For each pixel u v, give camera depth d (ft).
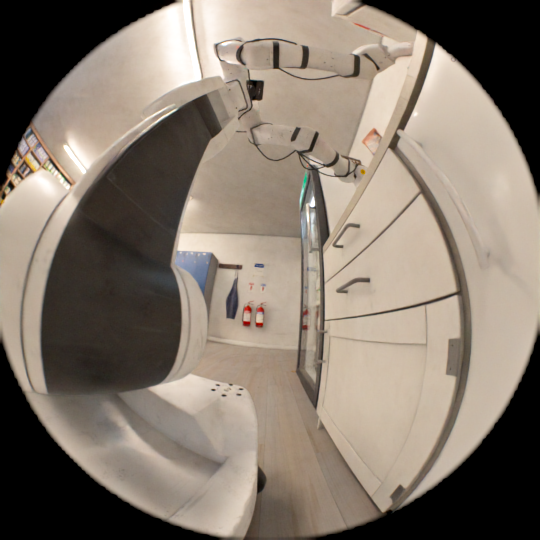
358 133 3.925
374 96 2.202
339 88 2.560
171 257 0.455
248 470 0.226
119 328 0.189
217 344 8.359
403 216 0.693
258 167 6.423
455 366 0.211
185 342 0.375
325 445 0.967
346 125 3.878
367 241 1.143
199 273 9.471
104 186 0.201
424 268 0.536
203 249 11.738
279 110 3.790
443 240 0.409
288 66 0.621
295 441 1.129
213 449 0.314
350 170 1.931
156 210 0.397
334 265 1.907
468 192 0.216
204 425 0.397
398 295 0.727
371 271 1.066
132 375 0.201
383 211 0.900
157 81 1.885
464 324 0.264
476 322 0.184
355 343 1.159
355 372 1.023
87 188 0.164
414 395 0.369
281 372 4.399
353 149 4.596
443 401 0.180
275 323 9.683
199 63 1.743
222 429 0.445
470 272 0.251
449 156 0.253
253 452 0.337
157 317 0.294
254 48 0.408
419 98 0.225
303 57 0.490
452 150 0.220
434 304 0.441
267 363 5.481
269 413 1.896
